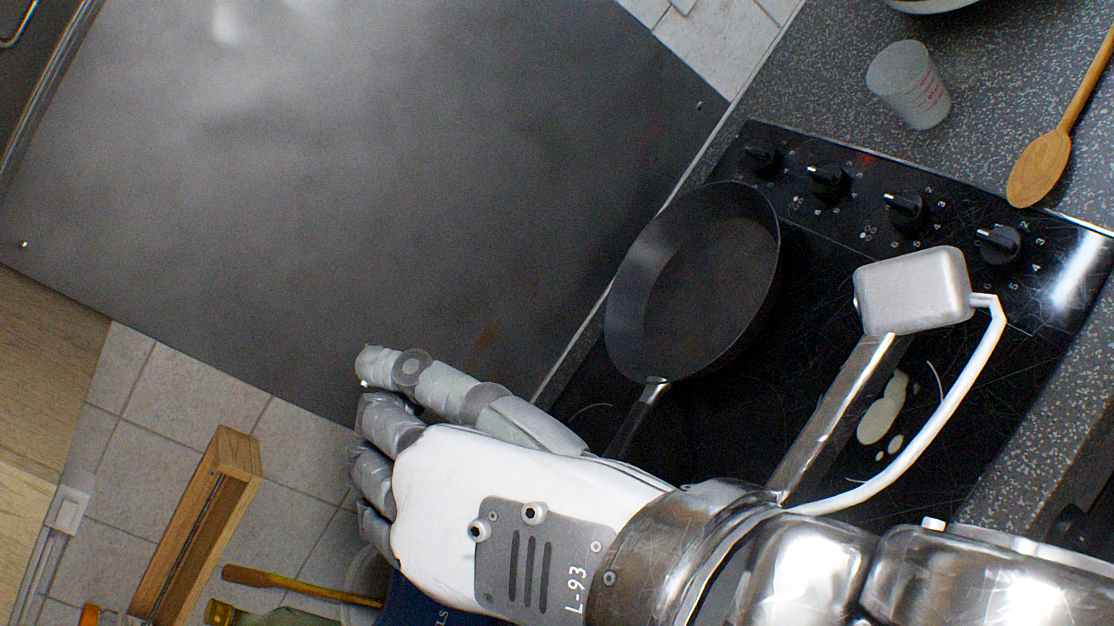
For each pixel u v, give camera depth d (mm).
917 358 589
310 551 956
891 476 159
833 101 806
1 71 425
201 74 692
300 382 862
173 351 787
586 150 894
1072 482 472
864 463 586
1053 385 491
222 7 674
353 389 893
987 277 566
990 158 614
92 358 653
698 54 903
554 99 854
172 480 841
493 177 862
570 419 910
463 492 203
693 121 935
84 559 827
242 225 768
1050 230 535
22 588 523
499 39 801
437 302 894
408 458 214
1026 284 535
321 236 808
